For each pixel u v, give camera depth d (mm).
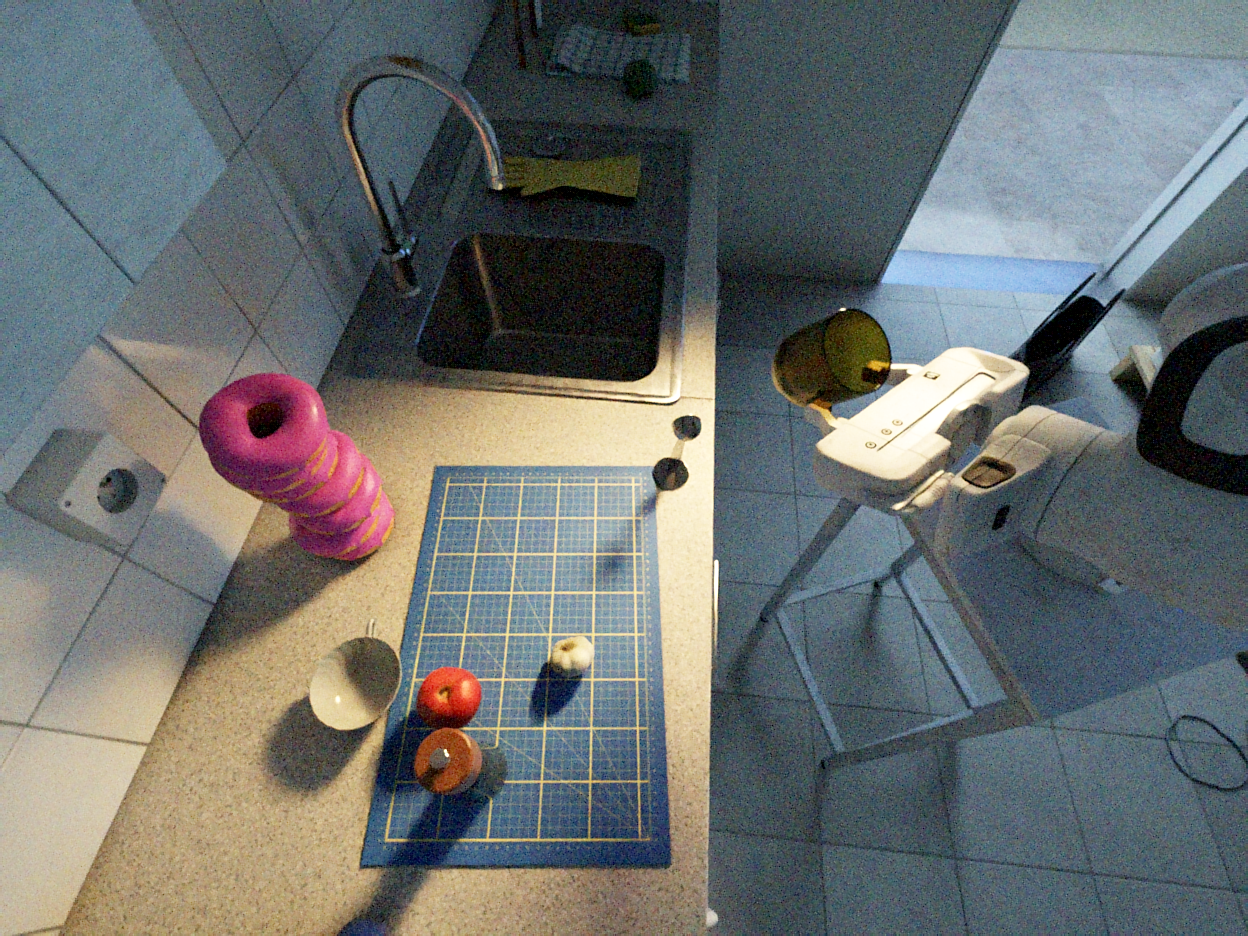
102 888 554
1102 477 367
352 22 882
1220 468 325
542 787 597
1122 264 2253
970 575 777
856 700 1486
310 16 781
